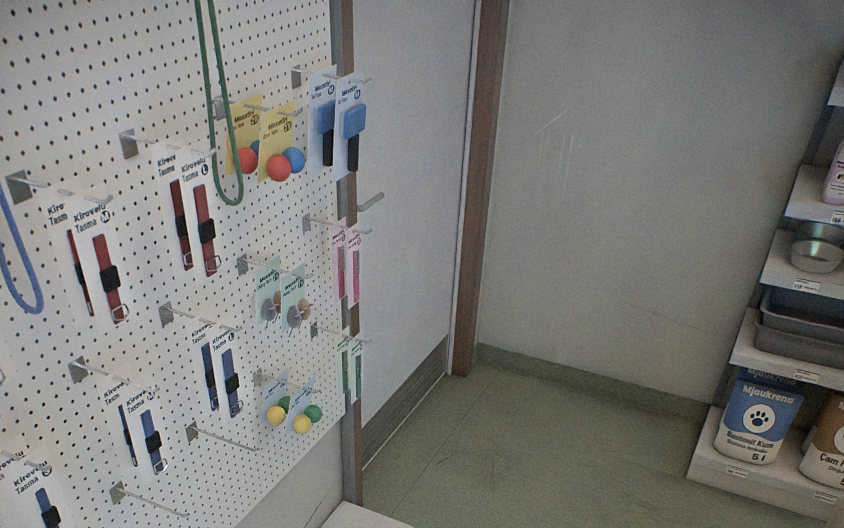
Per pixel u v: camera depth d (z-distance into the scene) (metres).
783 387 2.447
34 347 1.120
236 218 1.446
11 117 0.980
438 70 2.268
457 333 3.098
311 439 2.021
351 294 1.701
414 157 2.303
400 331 2.626
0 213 1.006
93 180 1.123
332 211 1.756
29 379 1.130
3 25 0.938
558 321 3.018
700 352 2.822
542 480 2.710
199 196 1.146
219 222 1.405
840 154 1.979
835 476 2.490
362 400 2.515
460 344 3.123
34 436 1.172
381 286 2.372
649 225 2.641
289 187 1.572
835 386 2.294
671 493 2.670
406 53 2.063
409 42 2.060
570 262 2.852
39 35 0.982
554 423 2.975
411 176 2.324
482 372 3.248
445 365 3.189
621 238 2.712
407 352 2.749
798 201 2.065
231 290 1.500
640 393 3.030
